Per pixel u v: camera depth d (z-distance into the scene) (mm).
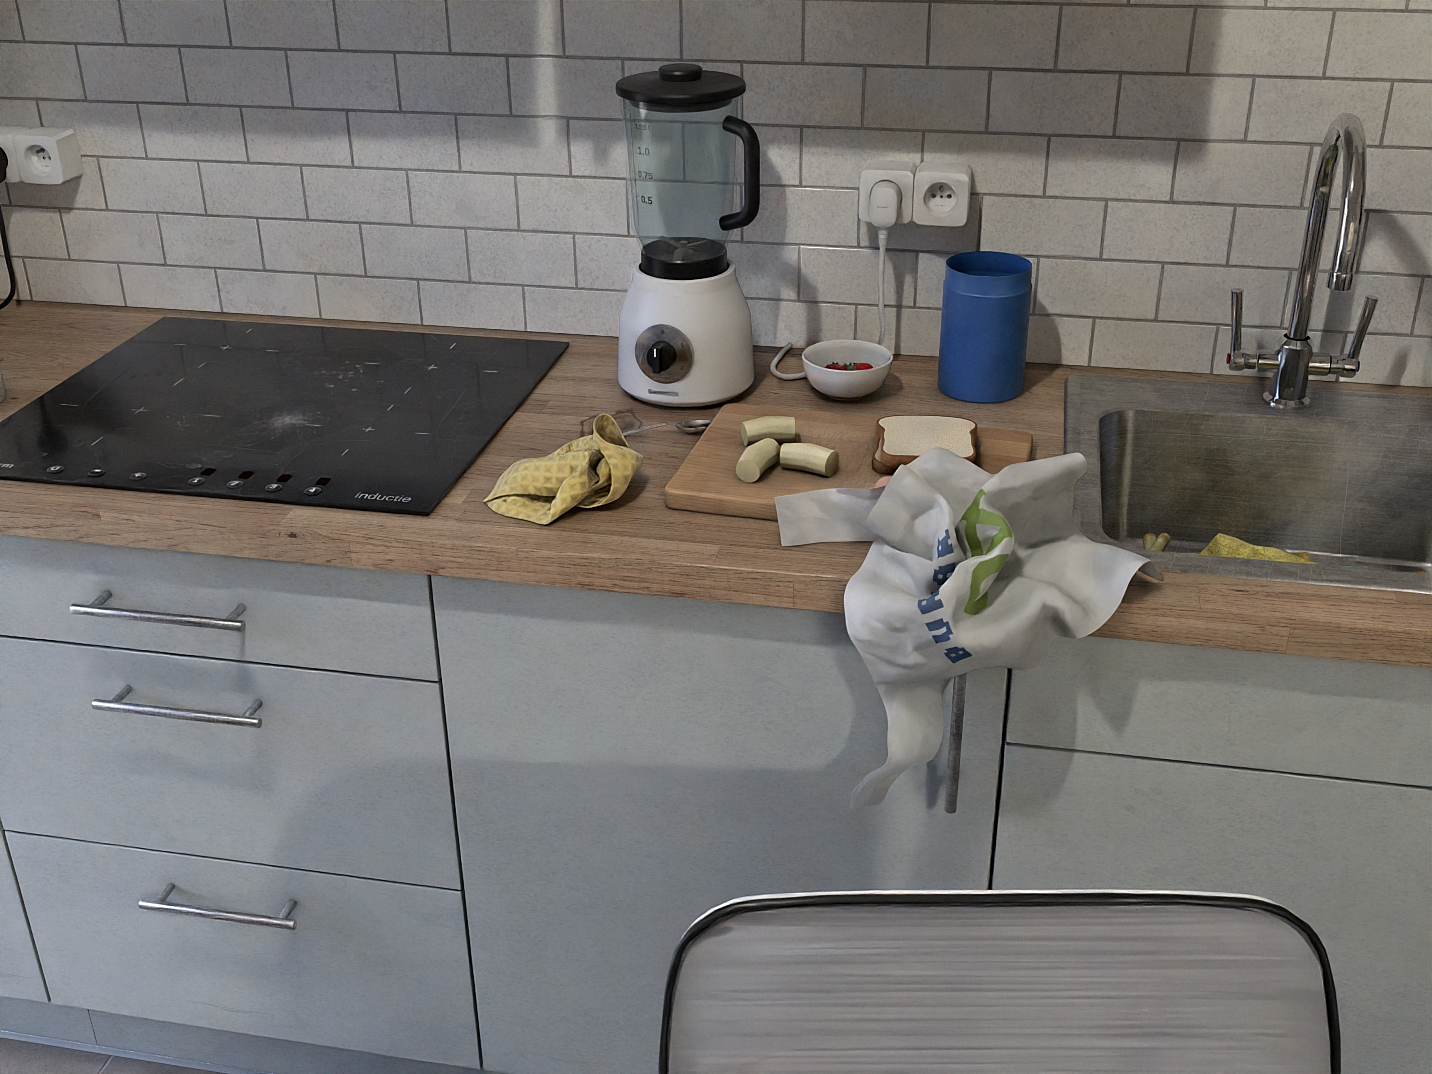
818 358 1924
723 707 1617
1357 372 1916
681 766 1663
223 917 1848
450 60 1968
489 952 1846
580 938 1806
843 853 1672
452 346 2051
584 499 1646
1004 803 1600
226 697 1748
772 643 1569
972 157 1891
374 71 1995
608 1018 1856
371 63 1991
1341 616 1418
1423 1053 1637
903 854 1656
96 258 2203
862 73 1872
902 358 2014
